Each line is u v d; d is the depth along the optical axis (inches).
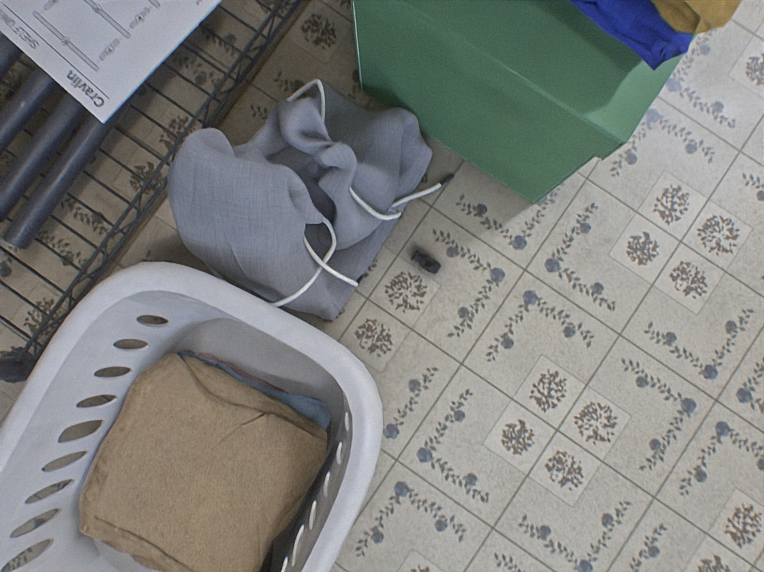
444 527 16.44
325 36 17.57
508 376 16.78
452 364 16.80
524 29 10.89
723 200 17.20
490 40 10.87
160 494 13.66
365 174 13.95
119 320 12.64
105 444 13.93
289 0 17.66
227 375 14.88
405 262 17.04
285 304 14.99
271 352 16.67
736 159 17.30
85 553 15.46
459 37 10.90
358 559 16.37
